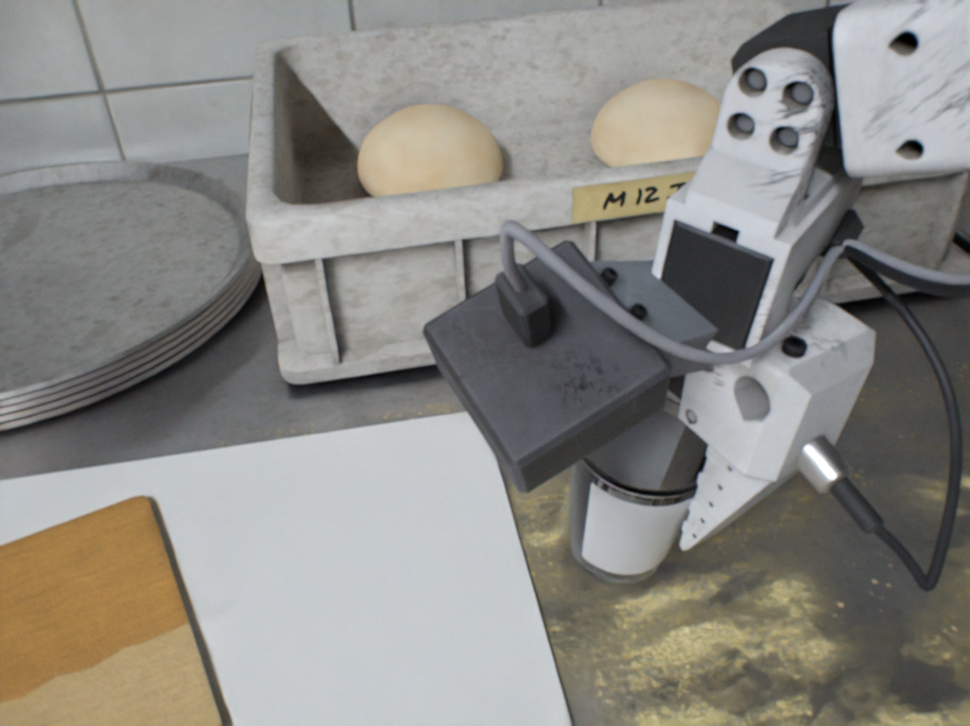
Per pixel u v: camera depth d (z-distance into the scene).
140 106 0.690
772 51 0.182
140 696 0.304
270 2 0.662
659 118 0.603
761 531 0.361
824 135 0.186
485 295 0.200
